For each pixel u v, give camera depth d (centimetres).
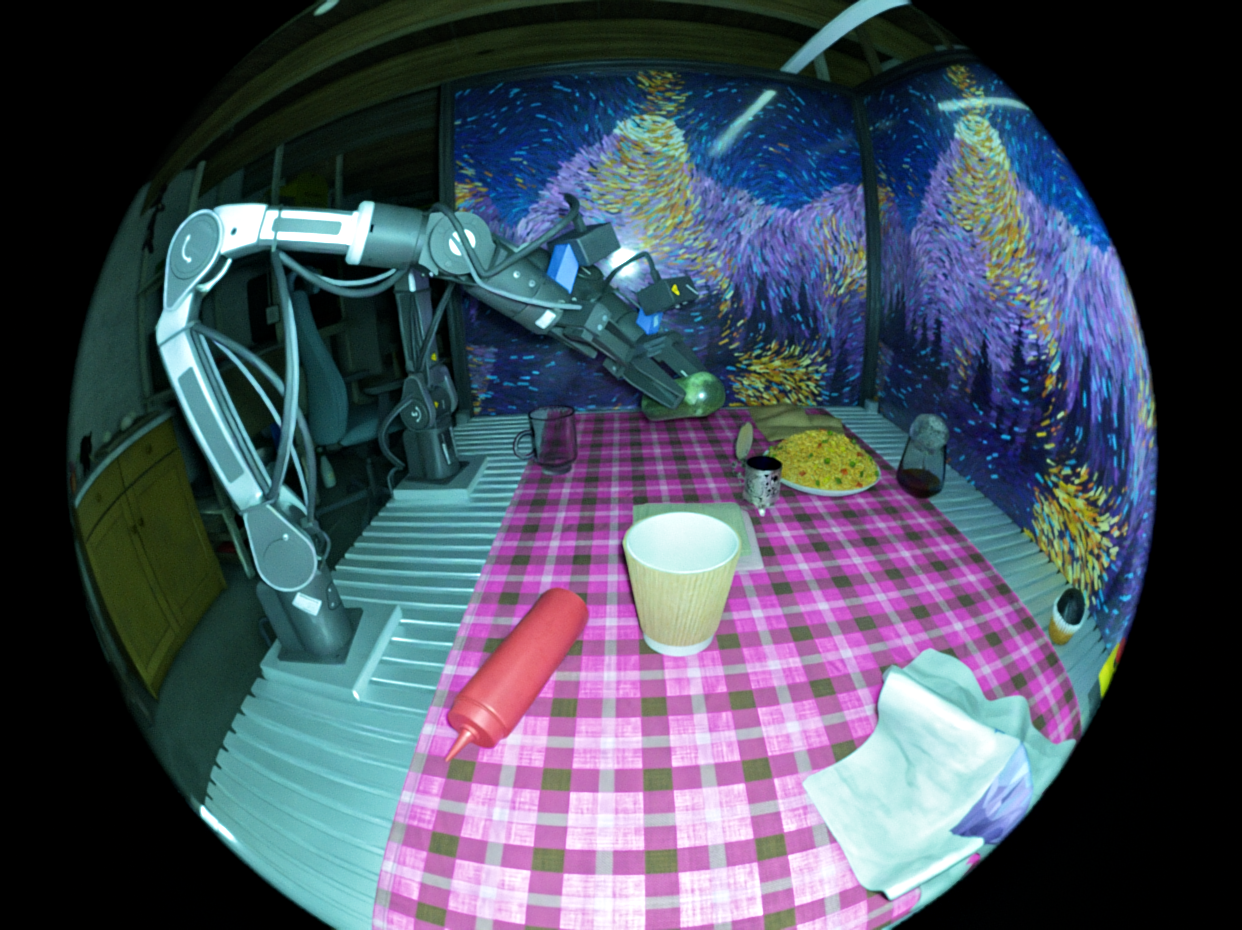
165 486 118.3
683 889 20.4
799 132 86.6
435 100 175.7
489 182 94.1
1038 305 44.4
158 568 106.2
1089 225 20.5
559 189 95.1
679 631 40.5
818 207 94.3
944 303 72.9
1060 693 23.0
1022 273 46.5
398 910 15.7
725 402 114.2
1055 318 40.5
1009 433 57.4
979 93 32.4
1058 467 44.1
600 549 60.5
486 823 25.9
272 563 32.8
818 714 33.9
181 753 60.7
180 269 20.7
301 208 28.3
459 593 53.6
